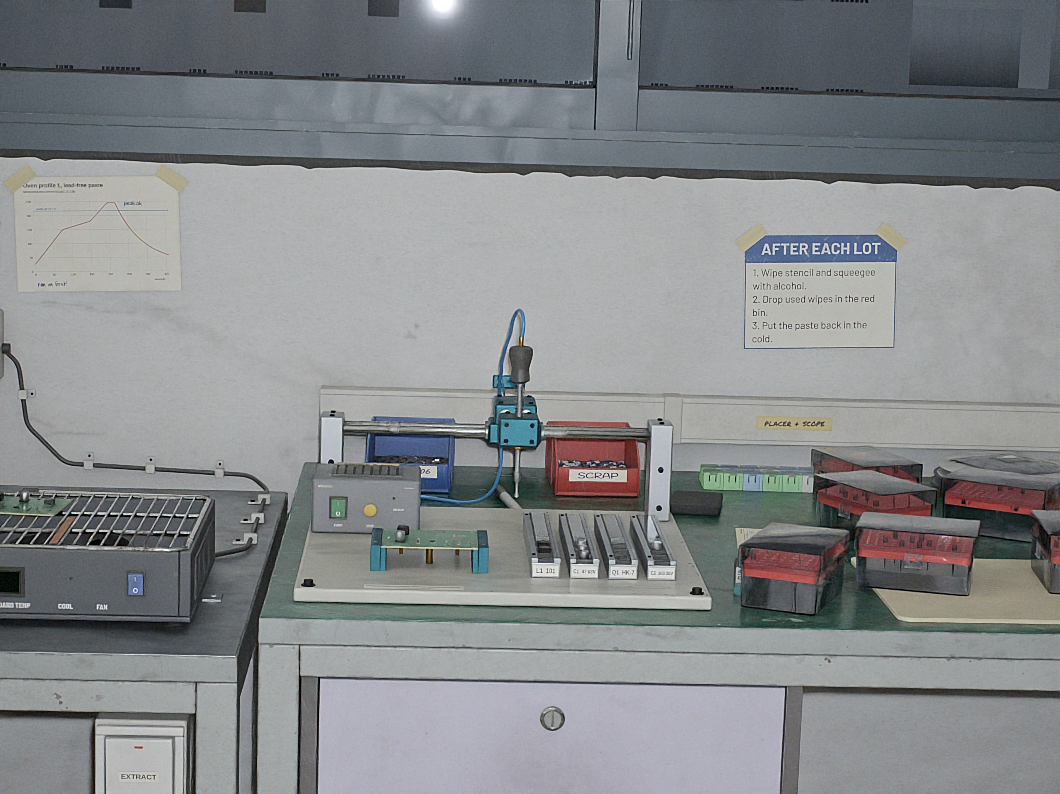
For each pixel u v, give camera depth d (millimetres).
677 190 2966
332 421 2604
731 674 2252
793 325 3000
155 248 2951
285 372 2986
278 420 2996
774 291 2991
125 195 2938
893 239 2986
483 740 2260
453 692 2251
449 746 2260
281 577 2381
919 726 3101
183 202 2944
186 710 2237
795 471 2926
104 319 2965
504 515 2644
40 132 2924
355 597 2285
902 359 3015
